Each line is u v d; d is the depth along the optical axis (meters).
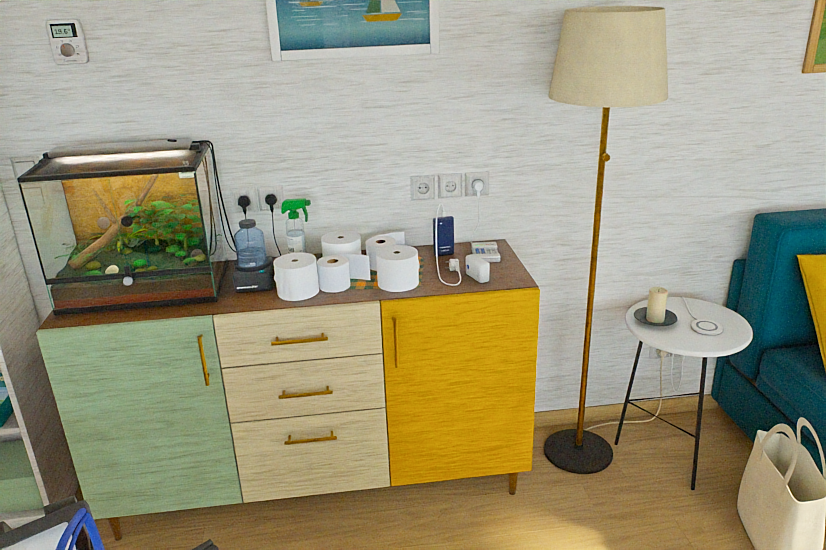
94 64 2.028
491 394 2.167
